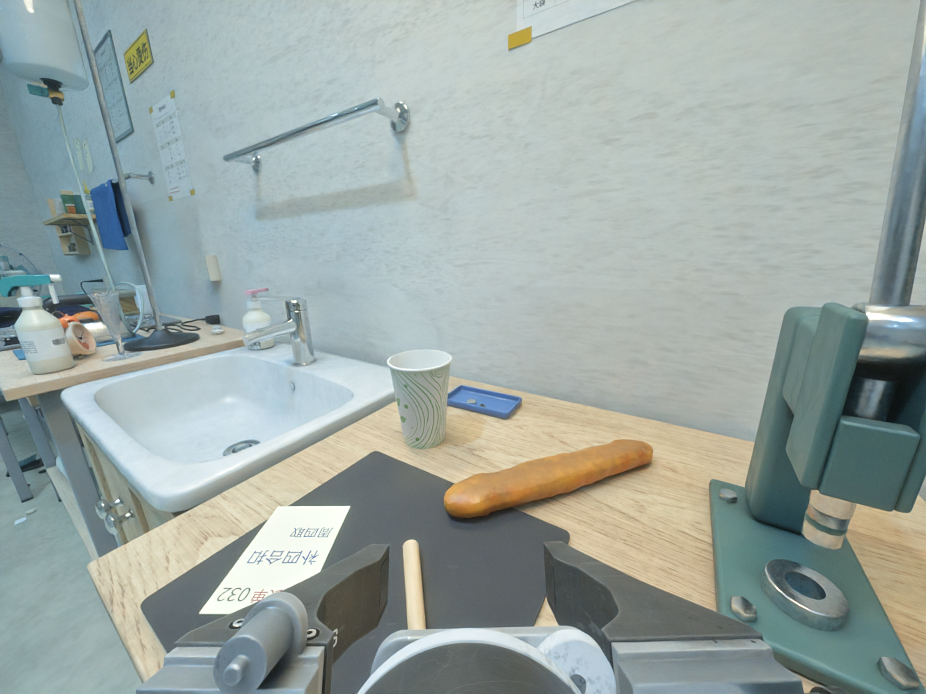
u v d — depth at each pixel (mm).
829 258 361
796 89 346
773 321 399
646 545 278
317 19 667
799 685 77
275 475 378
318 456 412
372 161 675
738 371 429
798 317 242
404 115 600
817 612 199
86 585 1155
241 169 936
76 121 1629
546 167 498
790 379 234
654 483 351
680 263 436
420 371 381
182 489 373
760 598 220
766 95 359
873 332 164
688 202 417
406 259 686
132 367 802
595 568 134
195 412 819
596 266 492
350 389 645
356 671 195
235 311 1155
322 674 88
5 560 1255
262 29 760
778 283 389
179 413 798
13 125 2455
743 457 389
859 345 163
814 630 201
